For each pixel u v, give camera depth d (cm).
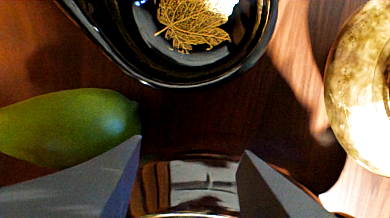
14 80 20.5
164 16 20.6
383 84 17.4
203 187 14.5
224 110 24.3
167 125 23.4
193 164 15.1
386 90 17.4
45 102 16.5
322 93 26.1
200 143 17.5
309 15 24.4
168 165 14.8
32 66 20.4
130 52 18.5
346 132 19.3
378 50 17.3
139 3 19.5
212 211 13.6
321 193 28.2
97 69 21.0
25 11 20.0
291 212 6.2
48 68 20.6
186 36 21.4
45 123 16.1
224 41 22.1
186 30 21.3
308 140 26.7
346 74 18.0
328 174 28.0
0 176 21.5
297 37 24.6
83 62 20.8
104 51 16.2
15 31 20.1
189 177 14.6
